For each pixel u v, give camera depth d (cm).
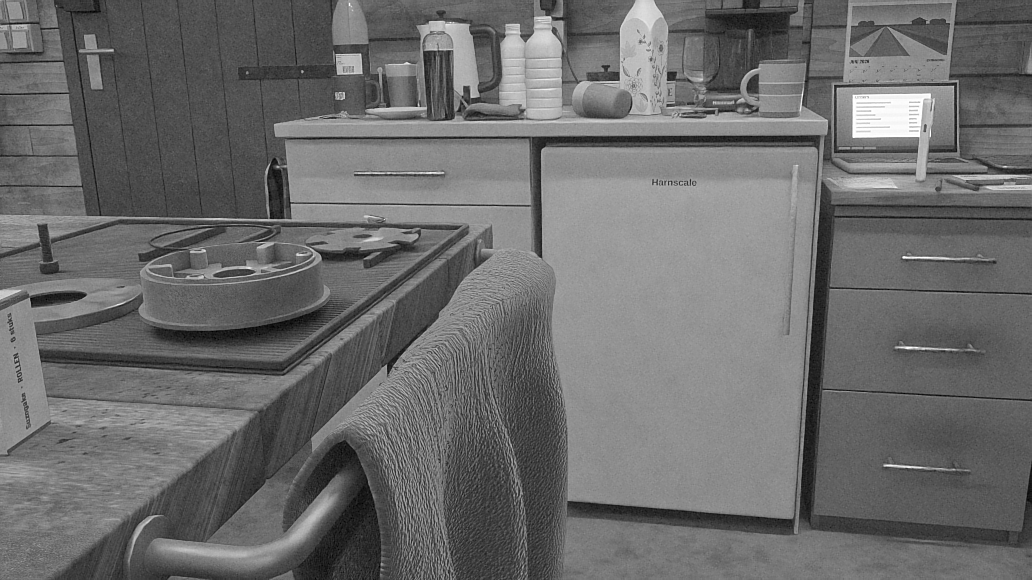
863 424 184.0
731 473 189.4
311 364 44.6
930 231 171.5
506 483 51.6
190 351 46.3
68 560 27.4
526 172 182.1
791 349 179.8
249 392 41.0
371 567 45.7
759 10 183.4
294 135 188.1
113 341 48.2
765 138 183.7
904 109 207.4
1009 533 185.4
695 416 187.8
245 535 196.3
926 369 178.4
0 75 268.5
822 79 215.3
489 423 50.9
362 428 35.6
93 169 270.3
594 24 223.3
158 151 263.9
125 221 83.4
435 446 41.6
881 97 208.3
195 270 53.2
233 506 36.9
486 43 230.2
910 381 179.7
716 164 173.5
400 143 186.2
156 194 267.7
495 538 51.8
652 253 180.7
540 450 64.0
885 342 178.7
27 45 257.9
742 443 187.1
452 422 46.5
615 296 184.7
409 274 61.8
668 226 178.6
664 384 187.4
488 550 51.7
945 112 206.0
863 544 187.1
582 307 186.9
